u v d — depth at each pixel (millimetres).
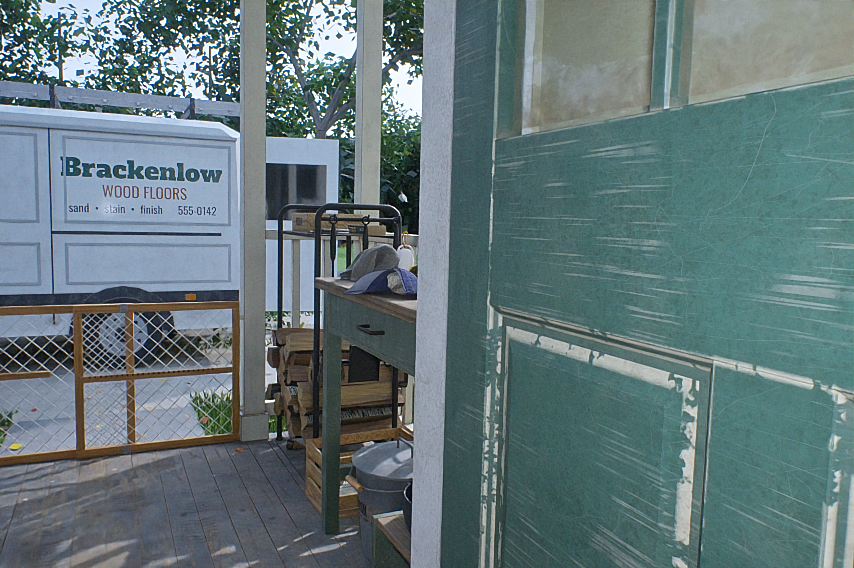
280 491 2375
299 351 2578
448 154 996
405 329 1476
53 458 2615
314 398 2369
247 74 2758
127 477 2465
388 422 2569
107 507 2212
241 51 2790
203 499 2293
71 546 1949
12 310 2508
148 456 2681
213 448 2793
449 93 990
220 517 2160
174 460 2645
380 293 1650
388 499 1835
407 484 1702
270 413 2959
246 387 2880
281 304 2848
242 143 2806
